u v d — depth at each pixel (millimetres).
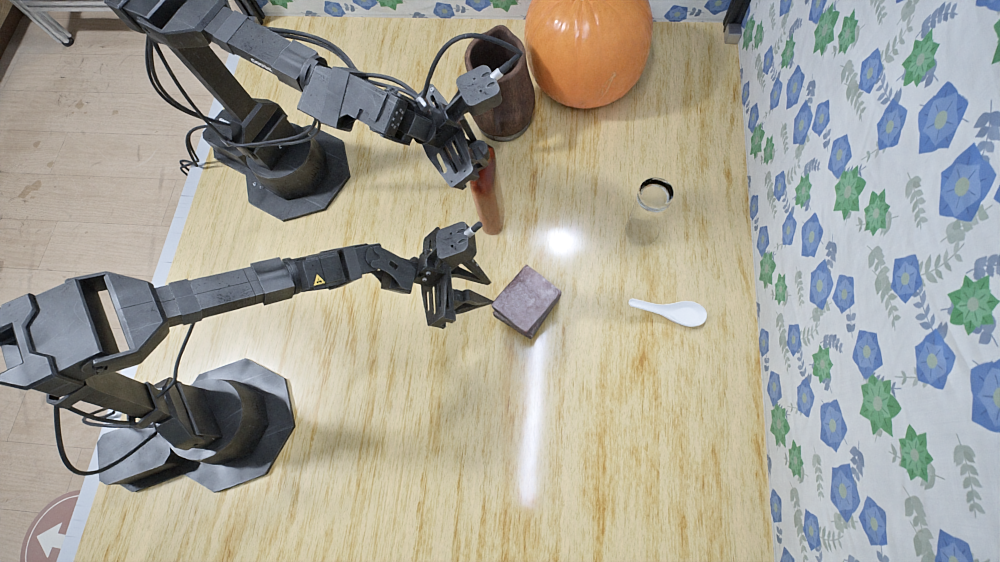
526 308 856
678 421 840
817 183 701
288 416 872
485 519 809
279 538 818
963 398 427
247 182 1034
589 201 984
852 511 575
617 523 795
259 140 906
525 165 1019
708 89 1052
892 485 510
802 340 718
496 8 1123
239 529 826
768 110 894
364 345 916
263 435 864
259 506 836
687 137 1018
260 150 908
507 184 1007
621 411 851
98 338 489
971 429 417
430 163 1034
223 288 577
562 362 884
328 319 936
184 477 858
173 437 710
